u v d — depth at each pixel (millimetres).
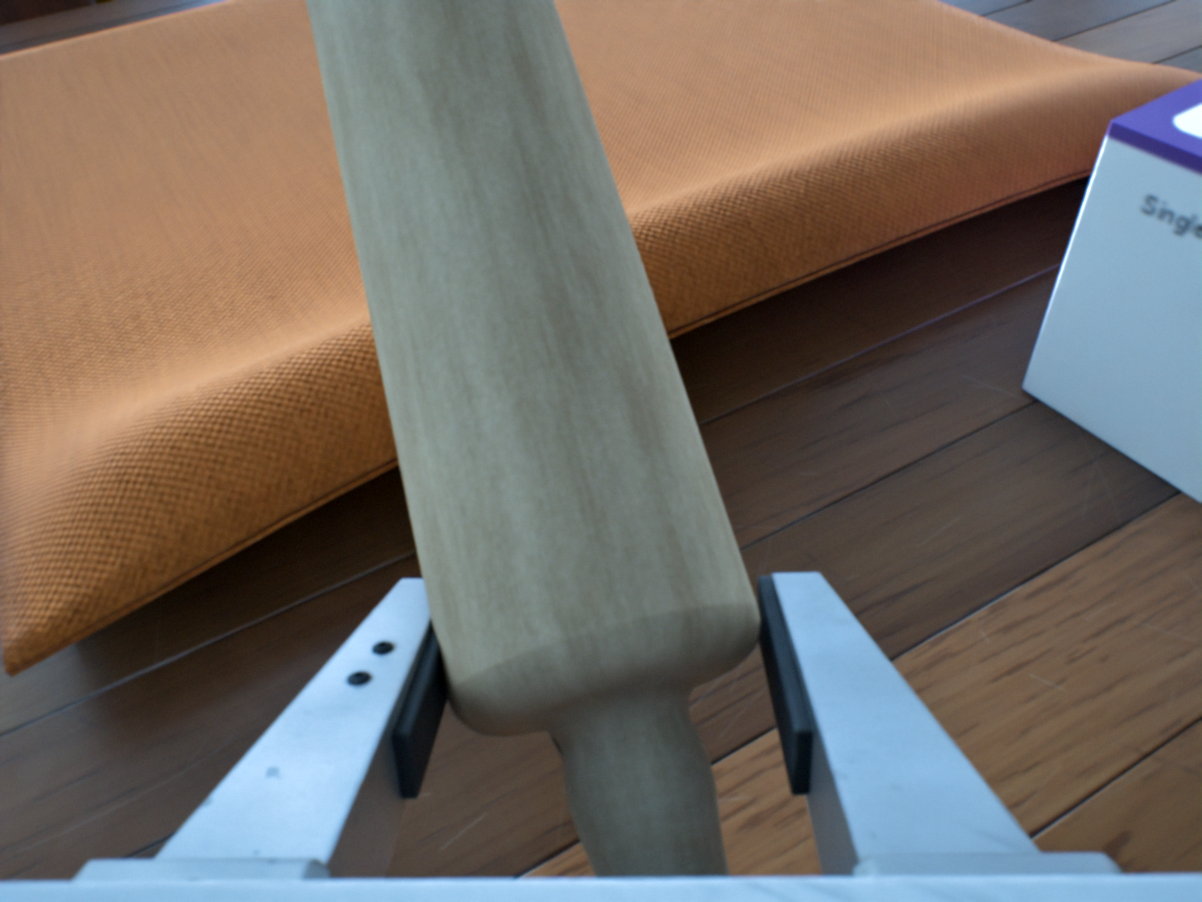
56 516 186
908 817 80
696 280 221
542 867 153
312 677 182
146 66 412
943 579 188
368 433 193
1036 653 175
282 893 51
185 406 195
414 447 116
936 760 87
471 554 106
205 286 281
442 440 112
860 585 189
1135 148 176
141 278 285
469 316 114
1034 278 260
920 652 177
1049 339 214
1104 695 168
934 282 261
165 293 278
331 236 297
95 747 174
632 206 291
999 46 366
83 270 290
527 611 101
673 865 102
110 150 352
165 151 350
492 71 129
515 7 137
